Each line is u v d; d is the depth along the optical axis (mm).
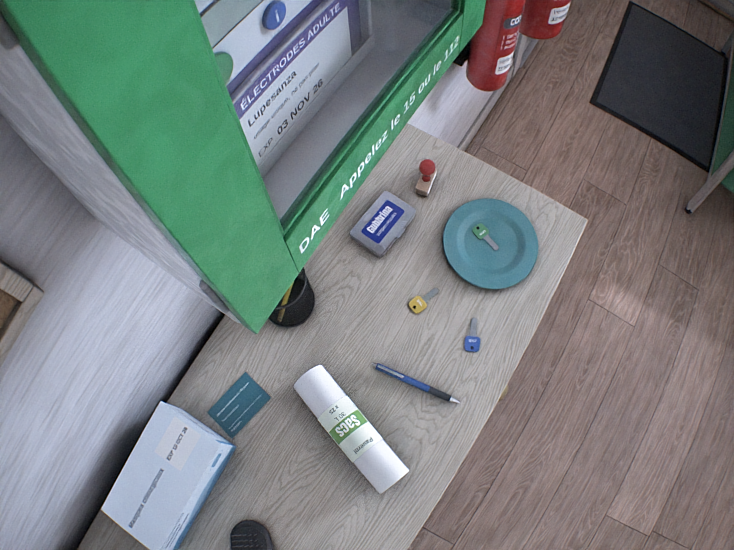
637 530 1383
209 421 750
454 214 843
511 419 1542
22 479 507
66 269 458
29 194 371
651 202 1787
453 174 882
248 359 783
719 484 1405
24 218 378
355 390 762
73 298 487
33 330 446
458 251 820
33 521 556
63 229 431
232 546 665
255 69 370
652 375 1562
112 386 628
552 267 817
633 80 1995
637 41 2086
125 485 638
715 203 1780
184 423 670
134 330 622
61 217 421
